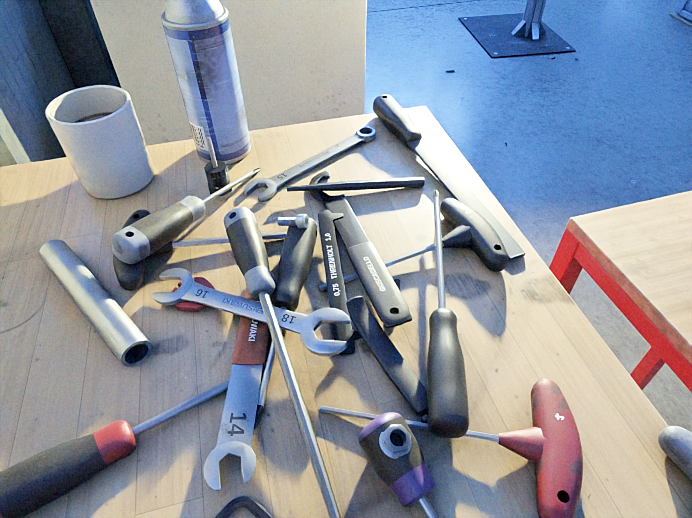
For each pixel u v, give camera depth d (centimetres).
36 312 41.9
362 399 35.9
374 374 37.4
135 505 30.9
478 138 214.0
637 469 32.2
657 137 213.2
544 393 34.0
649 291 48.8
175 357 38.6
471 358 38.3
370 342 38.4
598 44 282.7
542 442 31.7
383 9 325.6
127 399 36.1
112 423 32.8
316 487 31.6
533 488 31.4
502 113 228.9
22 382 37.2
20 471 29.7
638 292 48.9
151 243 42.7
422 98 239.7
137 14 104.9
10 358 38.7
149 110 120.0
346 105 132.9
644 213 57.2
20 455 33.3
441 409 31.7
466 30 299.1
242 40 114.2
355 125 62.9
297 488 31.6
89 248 47.4
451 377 33.2
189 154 58.6
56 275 42.7
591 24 304.0
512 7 325.9
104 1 101.7
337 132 61.7
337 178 54.9
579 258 56.8
